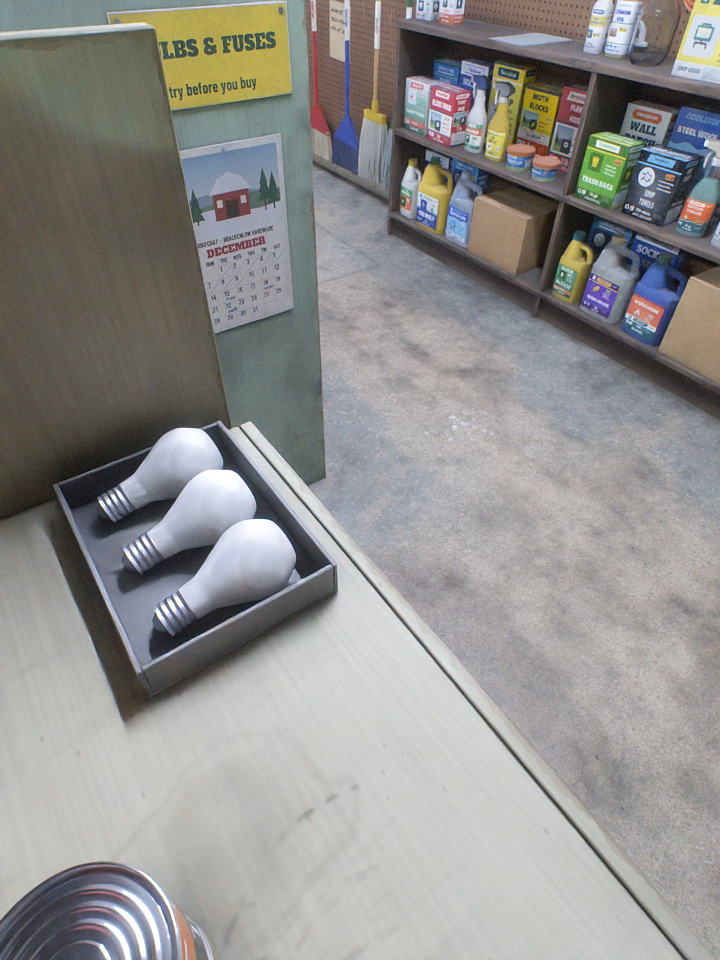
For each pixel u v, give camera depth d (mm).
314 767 357
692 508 1729
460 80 2568
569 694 1321
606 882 318
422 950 296
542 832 334
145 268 442
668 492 1775
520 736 371
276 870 320
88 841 329
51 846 327
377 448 1905
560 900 312
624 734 1260
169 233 437
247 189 1124
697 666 1374
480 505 1730
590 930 303
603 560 1590
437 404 2074
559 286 2359
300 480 532
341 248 2988
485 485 1789
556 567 1572
